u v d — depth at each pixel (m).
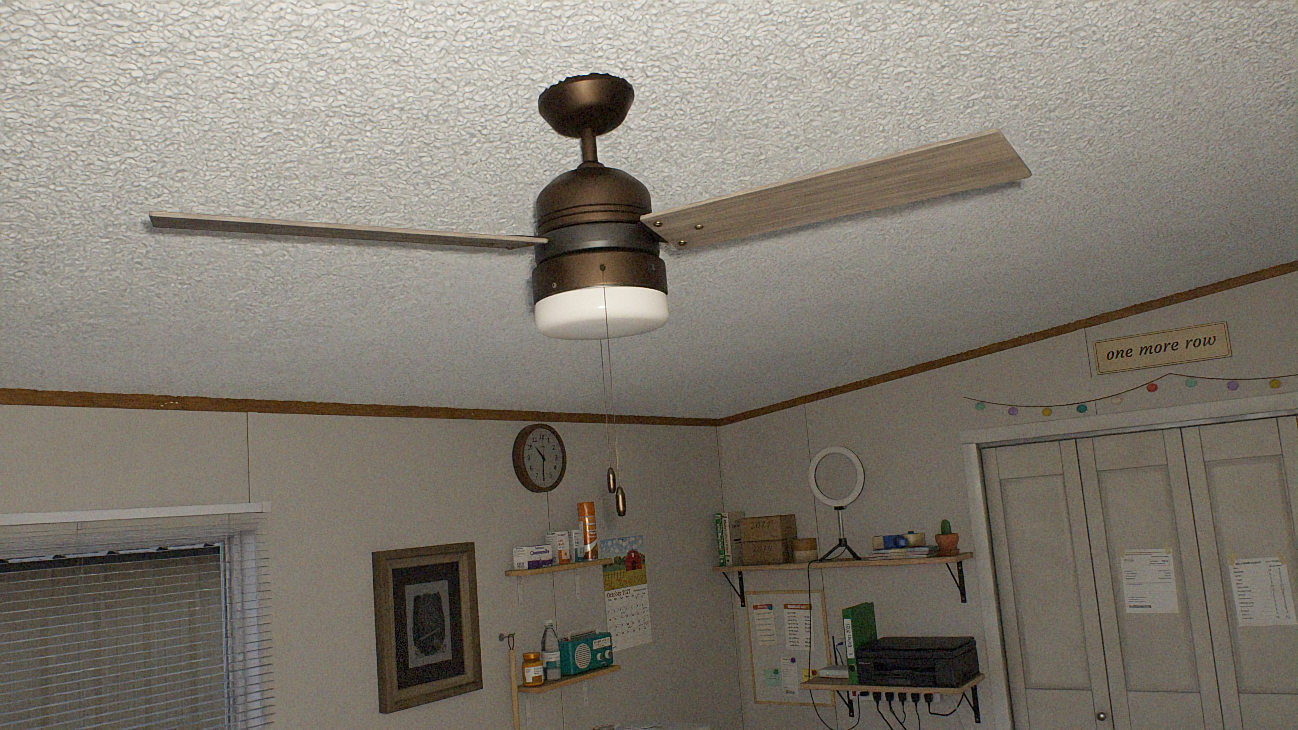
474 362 2.835
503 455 3.576
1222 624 3.543
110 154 1.326
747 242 2.192
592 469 3.966
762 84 1.464
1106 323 3.808
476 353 2.741
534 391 3.370
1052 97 1.690
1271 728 3.431
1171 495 3.678
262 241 1.713
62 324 1.933
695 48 1.329
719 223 1.298
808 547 4.316
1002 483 4.040
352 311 2.180
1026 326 3.787
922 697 3.882
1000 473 4.038
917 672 3.803
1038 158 1.983
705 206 1.252
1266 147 2.160
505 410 3.607
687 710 4.234
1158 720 3.640
